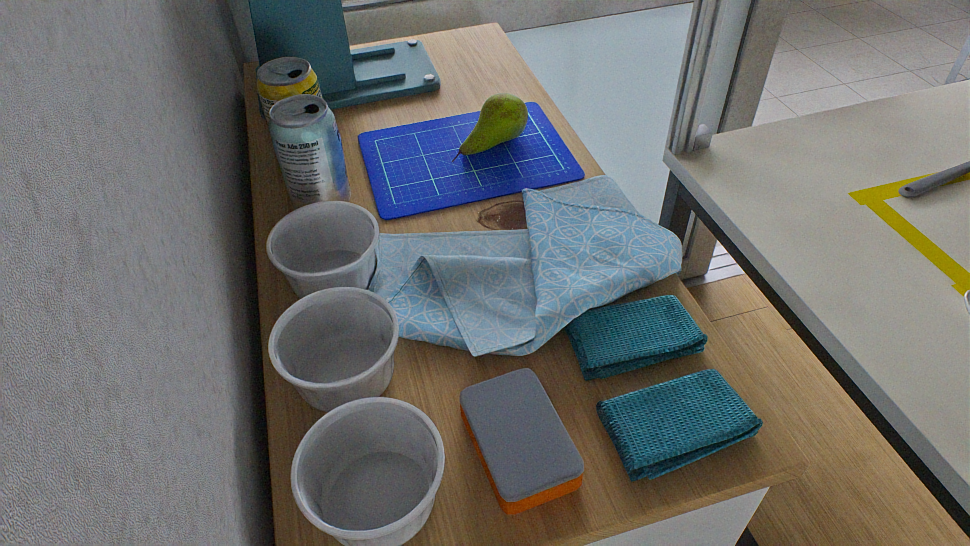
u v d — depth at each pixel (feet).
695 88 2.958
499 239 2.229
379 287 2.077
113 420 0.924
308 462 1.523
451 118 2.768
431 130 2.708
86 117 1.089
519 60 3.125
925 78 8.297
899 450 2.248
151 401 1.087
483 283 2.069
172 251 1.413
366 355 1.897
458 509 1.569
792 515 4.393
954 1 9.832
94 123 1.120
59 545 0.715
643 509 1.555
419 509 1.384
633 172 4.886
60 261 0.874
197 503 1.198
